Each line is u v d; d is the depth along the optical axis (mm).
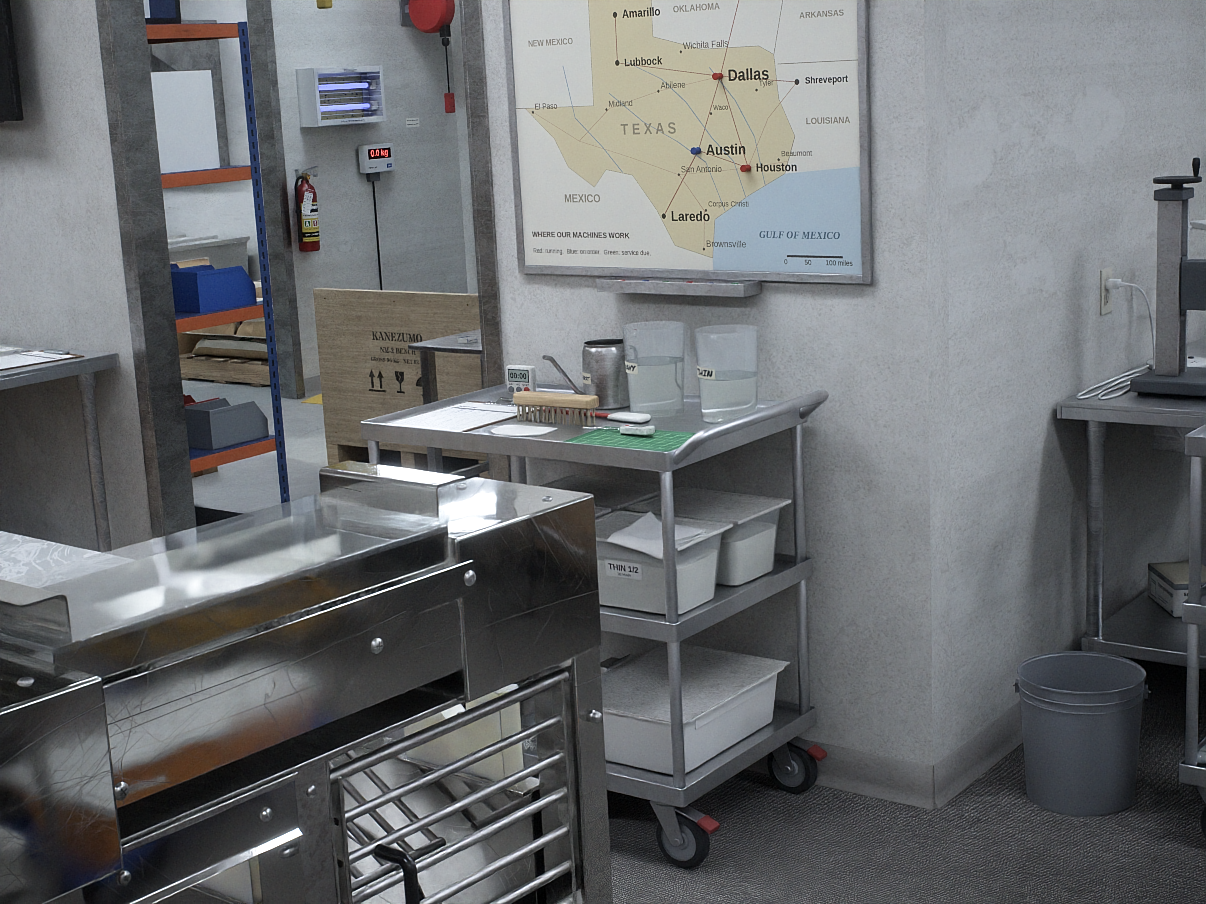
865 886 3615
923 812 3954
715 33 3893
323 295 7699
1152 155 4733
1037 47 4076
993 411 4053
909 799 4000
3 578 1909
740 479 4103
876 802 4020
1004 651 4221
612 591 3748
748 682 3907
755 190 3913
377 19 9861
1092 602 4415
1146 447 4889
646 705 3801
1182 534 5199
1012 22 3956
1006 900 3524
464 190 10529
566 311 4302
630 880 3695
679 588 3663
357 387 7690
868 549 3941
